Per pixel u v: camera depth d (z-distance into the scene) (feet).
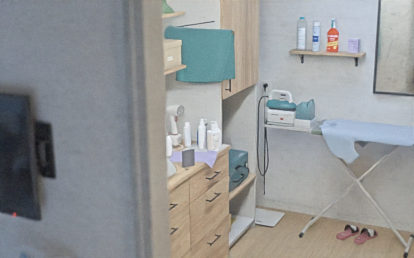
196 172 12.127
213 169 12.874
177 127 14.008
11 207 6.649
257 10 14.580
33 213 6.514
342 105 15.851
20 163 6.413
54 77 6.393
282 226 16.318
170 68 12.230
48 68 6.400
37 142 6.521
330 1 15.316
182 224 11.803
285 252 14.858
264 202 17.646
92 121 6.307
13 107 6.251
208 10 12.903
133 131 6.040
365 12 14.990
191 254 12.327
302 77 16.160
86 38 6.074
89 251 6.797
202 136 13.087
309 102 15.081
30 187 6.435
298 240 15.482
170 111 13.264
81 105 6.321
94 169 6.460
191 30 12.872
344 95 15.760
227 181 13.654
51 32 6.259
